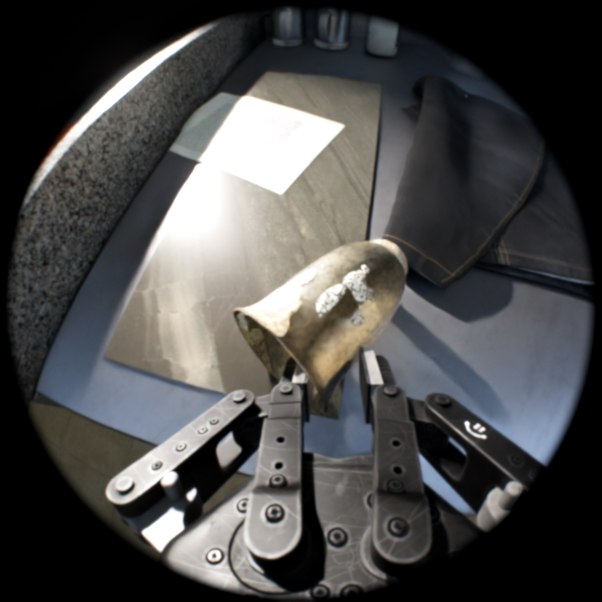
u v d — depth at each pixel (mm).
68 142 205
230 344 198
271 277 222
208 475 83
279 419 83
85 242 253
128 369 192
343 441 171
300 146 294
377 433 74
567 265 221
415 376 189
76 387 185
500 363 191
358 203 256
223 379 187
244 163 282
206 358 193
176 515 63
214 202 259
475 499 70
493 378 186
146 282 221
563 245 232
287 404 97
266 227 244
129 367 193
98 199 257
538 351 194
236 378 187
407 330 204
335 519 56
